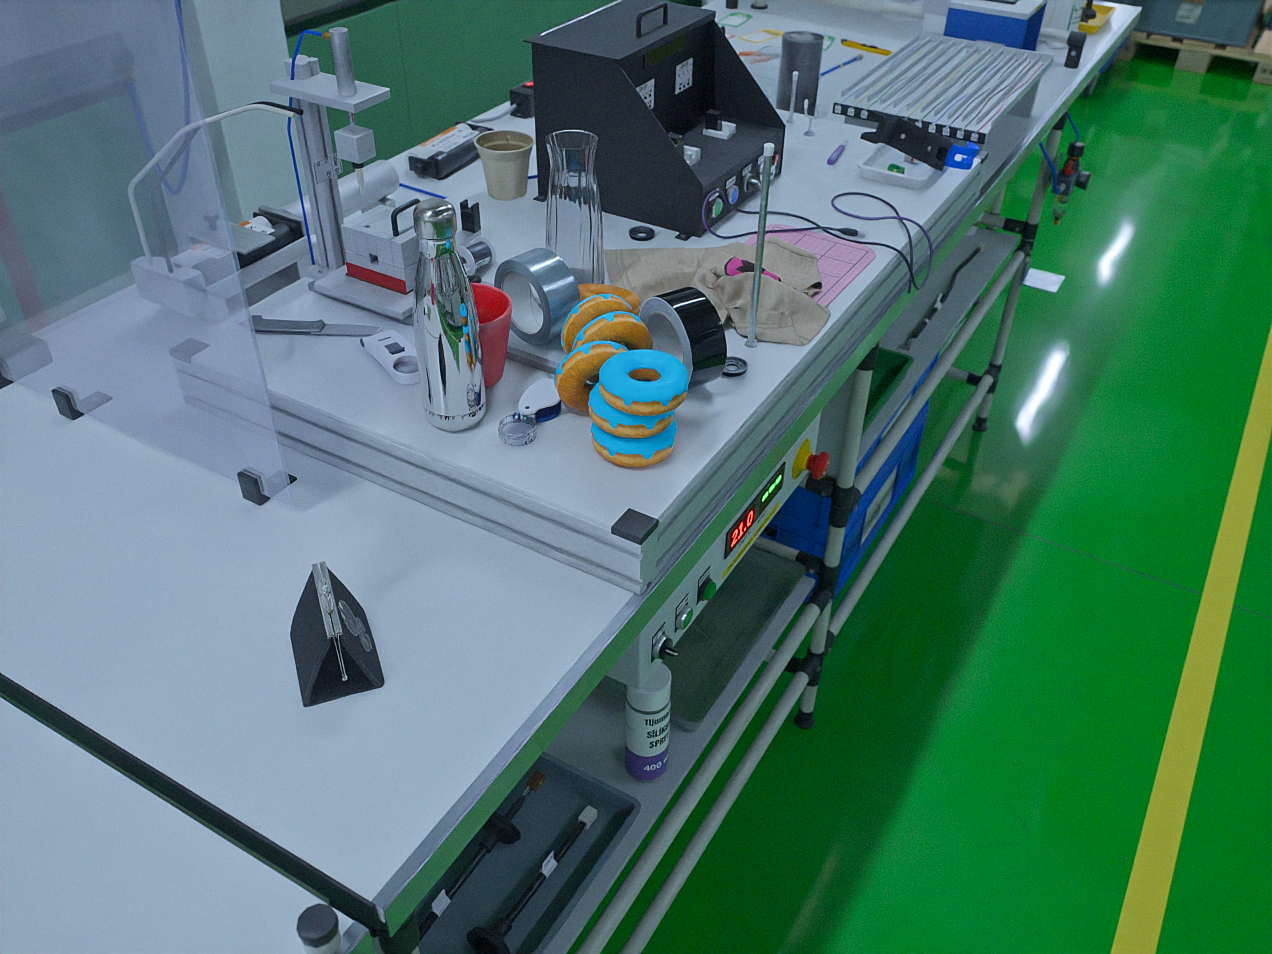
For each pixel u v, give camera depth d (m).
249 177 3.335
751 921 1.877
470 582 1.143
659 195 1.612
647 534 1.090
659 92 1.676
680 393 1.112
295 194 3.520
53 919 0.840
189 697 1.014
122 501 1.237
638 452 1.149
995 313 3.575
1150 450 2.988
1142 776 2.132
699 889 1.923
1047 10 2.929
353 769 0.954
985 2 2.334
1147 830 2.035
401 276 1.402
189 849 0.889
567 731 1.687
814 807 2.062
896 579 2.562
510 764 0.966
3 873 0.869
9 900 0.851
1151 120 5.032
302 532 1.200
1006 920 1.888
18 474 1.272
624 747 1.665
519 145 1.718
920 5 2.806
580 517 1.114
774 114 1.761
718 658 1.808
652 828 2.019
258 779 0.944
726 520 1.274
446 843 0.906
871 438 2.005
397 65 4.298
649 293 1.458
